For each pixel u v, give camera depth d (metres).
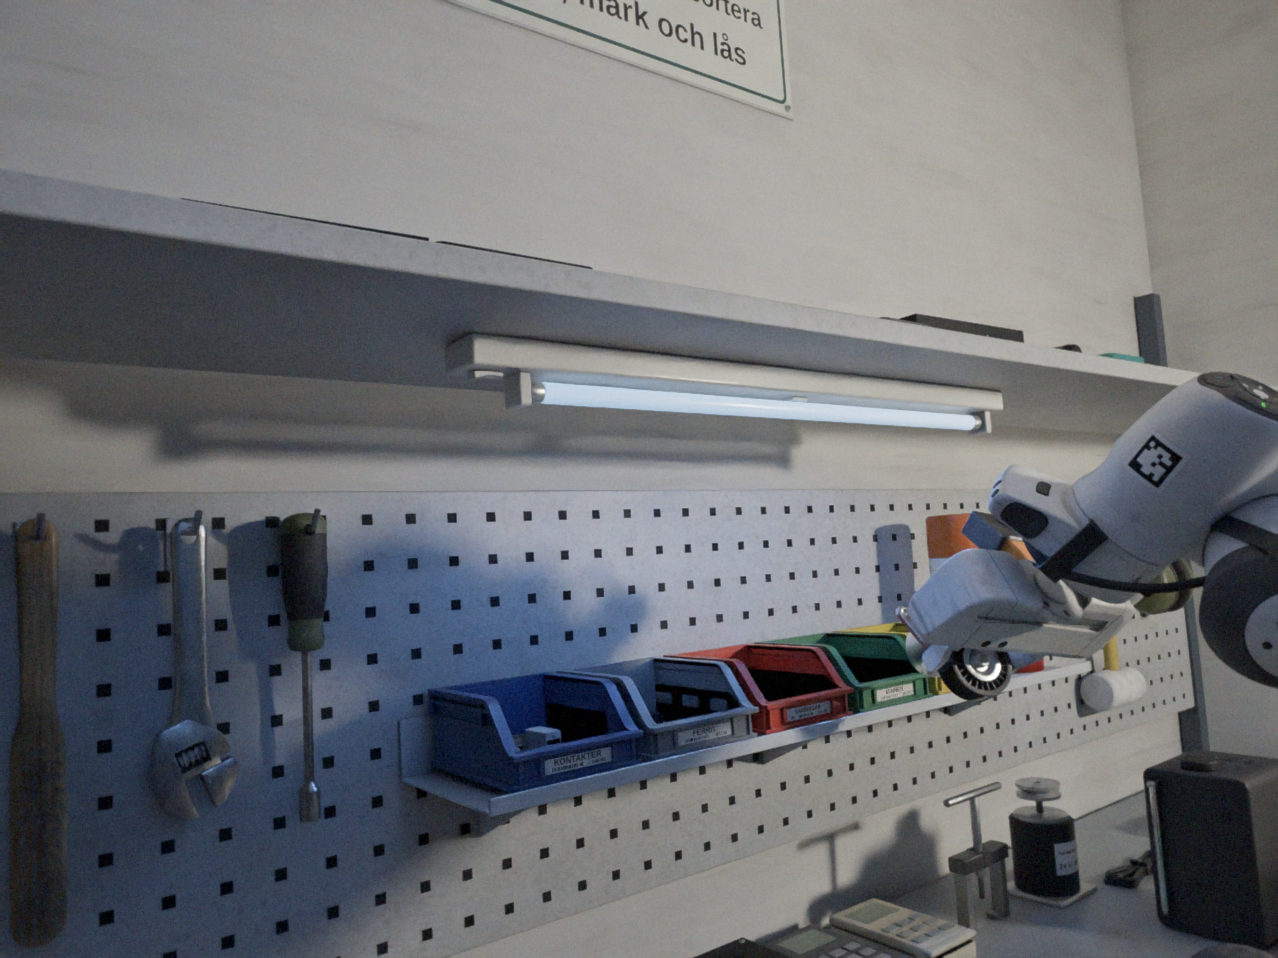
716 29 1.115
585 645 0.877
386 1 0.857
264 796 0.692
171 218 0.425
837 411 0.863
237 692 0.688
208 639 0.680
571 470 0.927
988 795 1.291
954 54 1.437
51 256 0.438
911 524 1.198
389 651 0.762
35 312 0.523
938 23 1.418
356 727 0.739
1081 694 1.393
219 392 0.733
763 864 1.026
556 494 0.875
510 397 0.663
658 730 0.729
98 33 0.707
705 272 1.067
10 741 0.603
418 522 0.789
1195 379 0.635
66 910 0.587
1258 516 0.610
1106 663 1.401
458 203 0.880
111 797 0.633
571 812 0.849
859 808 1.083
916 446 1.274
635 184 1.016
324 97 0.811
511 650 0.830
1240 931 0.912
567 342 0.671
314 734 0.719
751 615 1.011
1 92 0.665
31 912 0.573
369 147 0.832
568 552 0.876
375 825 0.740
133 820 0.640
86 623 0.635
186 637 0.644
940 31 1.419
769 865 1.031
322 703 0.725
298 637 0.684
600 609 0.892
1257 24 1.632
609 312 0.597
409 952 0.746
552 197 0.947
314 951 0.702
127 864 0.635
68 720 0.623
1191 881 0.947
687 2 1.090
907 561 1.185
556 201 0.950
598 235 0.978
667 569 0.947
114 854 0.631
